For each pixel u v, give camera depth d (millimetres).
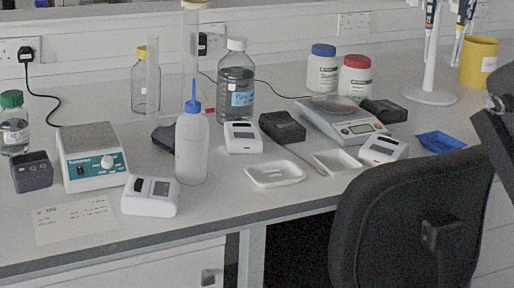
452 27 2037
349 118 1247
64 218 915
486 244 1273
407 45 1978
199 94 1498
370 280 981
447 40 2043
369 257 972
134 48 1603
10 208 943
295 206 971
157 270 959
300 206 975
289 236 1298
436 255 1003
